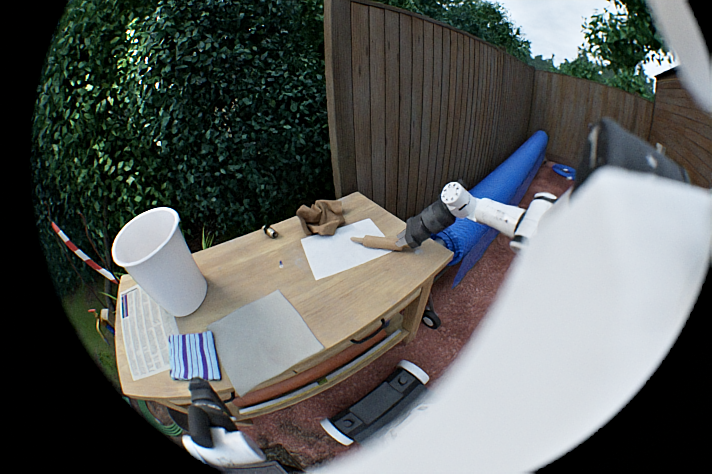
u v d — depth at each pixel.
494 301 1.200
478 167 2.275
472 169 2.155
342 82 0.908
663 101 1.000
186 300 0.357
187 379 0.162
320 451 0.278
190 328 0.318
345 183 1.089
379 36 0.955
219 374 0.226
